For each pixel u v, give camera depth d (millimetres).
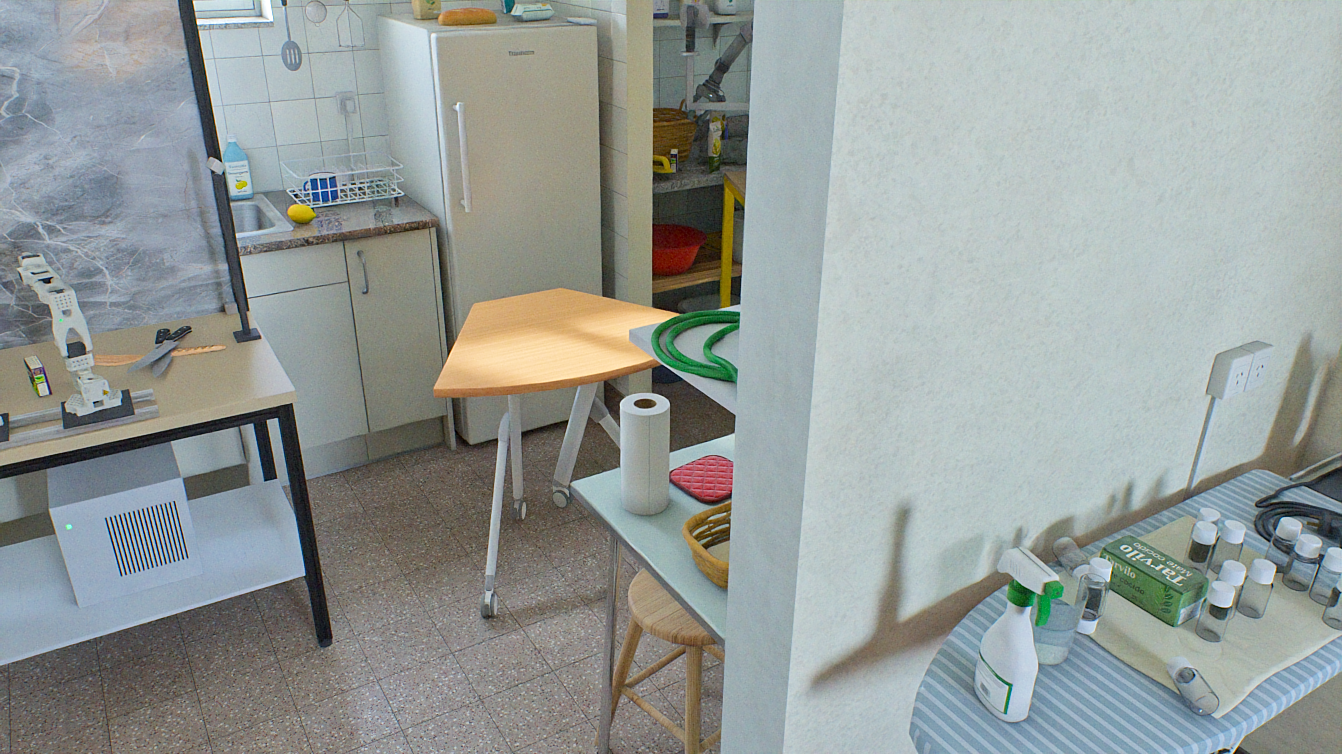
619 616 2780
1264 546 1595
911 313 1211
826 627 1360
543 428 3772
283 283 3063
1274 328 1726
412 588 2885
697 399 4009
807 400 1182
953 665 1335
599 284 3592
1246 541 1607
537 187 3319
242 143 3382
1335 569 1431
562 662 2608
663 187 3641
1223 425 1761
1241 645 1376
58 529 2331
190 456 3111
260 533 2725
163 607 2435
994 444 1409
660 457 1845
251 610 2784
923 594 1456
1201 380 1658
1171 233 1446
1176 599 1390
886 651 1461
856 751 1521
